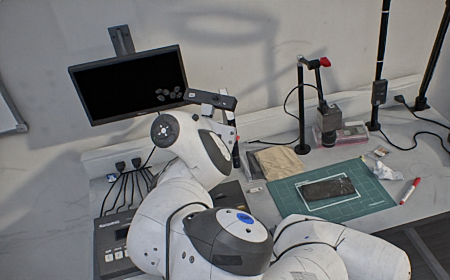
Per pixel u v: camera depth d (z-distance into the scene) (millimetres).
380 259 742
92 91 1288
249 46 1464
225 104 1006
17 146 1467
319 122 1210
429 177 1409
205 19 1365
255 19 1409
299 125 1491
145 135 1575
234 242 496
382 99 1517
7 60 1284
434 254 2096
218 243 495
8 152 1472
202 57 1443
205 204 633
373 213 1318
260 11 1397
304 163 1514
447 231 2190
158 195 632
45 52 1299
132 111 1365
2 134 1404
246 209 1264
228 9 1365
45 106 1405
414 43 1636
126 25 1305
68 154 1539
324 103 1182
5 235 1691
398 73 1706
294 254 653
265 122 1596
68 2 1230
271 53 1502
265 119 1590
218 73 1496
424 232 2198
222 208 548
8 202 1599
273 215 1348
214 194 1322
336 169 1472
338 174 1453
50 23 1252
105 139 1541
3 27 1226
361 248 758
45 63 1319
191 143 862
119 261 1224
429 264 1920
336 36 1528
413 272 2033
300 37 1493
